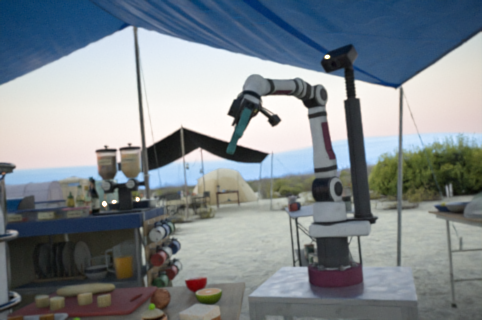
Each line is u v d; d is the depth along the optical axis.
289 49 3.157
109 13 4.081
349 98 1.295
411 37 2.465
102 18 4.082
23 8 3.225
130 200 2.716
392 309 1.046
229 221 11.570
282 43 3.011
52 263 2.675
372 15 2.212
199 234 9.025
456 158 14.039
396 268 1.374
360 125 1.290
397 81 3.702
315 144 1.288
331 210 1.247
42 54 4.085
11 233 1.288
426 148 15.458
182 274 4.987
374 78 3.773
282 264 5.081
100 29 4.272
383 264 4.618
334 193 1.255
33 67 4.403
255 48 3.484
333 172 1.281
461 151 14.049
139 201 2.840
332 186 1.253
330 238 1.246
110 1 3.371
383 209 11.285
